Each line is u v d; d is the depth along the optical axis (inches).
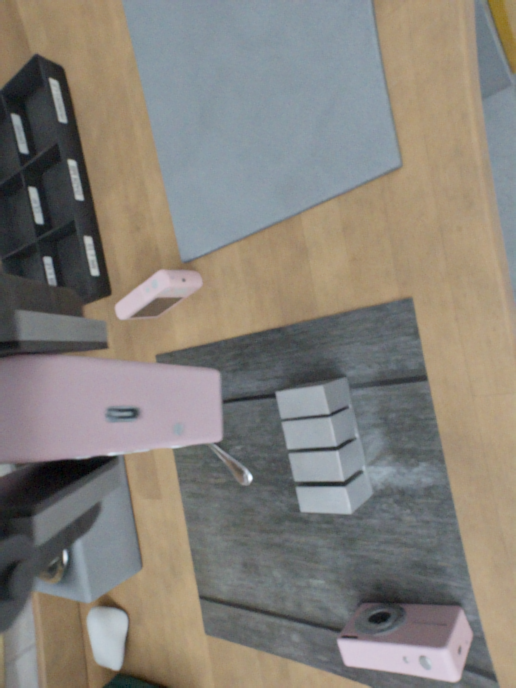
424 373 15.42
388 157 15.09
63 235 25.84
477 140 14.02
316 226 17.26
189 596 23.65
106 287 24.36
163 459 23.75
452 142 14.35
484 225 14.06
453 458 15.32
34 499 3.22
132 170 22.70
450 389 15.12
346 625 16.53
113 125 23.11
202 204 19.85
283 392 16.49
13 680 27.48
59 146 23.60
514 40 36.13
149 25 20.45
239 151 18.44
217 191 19.30
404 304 15.55
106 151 23.64
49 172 26.44
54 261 26.57
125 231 23.52
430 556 16.03
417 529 16.18
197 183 19.89
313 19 16.13
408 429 15.95
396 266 15.69
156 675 25.79
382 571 17.13
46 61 23.88
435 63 14.44
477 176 14.05
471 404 14.81
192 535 22.89
